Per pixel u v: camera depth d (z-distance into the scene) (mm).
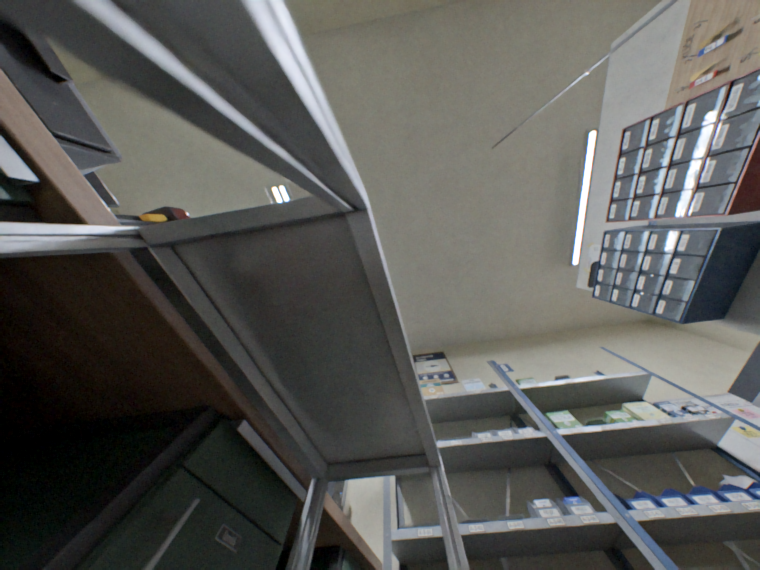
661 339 2176
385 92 1614
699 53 621
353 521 1146
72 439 448
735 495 822
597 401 1542
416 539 838
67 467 381
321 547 779
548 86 1611
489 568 921
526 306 2443
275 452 521
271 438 511
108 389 421
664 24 696
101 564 248
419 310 2448
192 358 389
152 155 1768
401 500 1195
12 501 334
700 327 2112
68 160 285
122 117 1658
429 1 1387
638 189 762
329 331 422
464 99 1638
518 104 1655
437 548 882
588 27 1478
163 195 1899
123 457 383
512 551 907
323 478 588
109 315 348
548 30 1482
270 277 371
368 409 525
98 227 259
